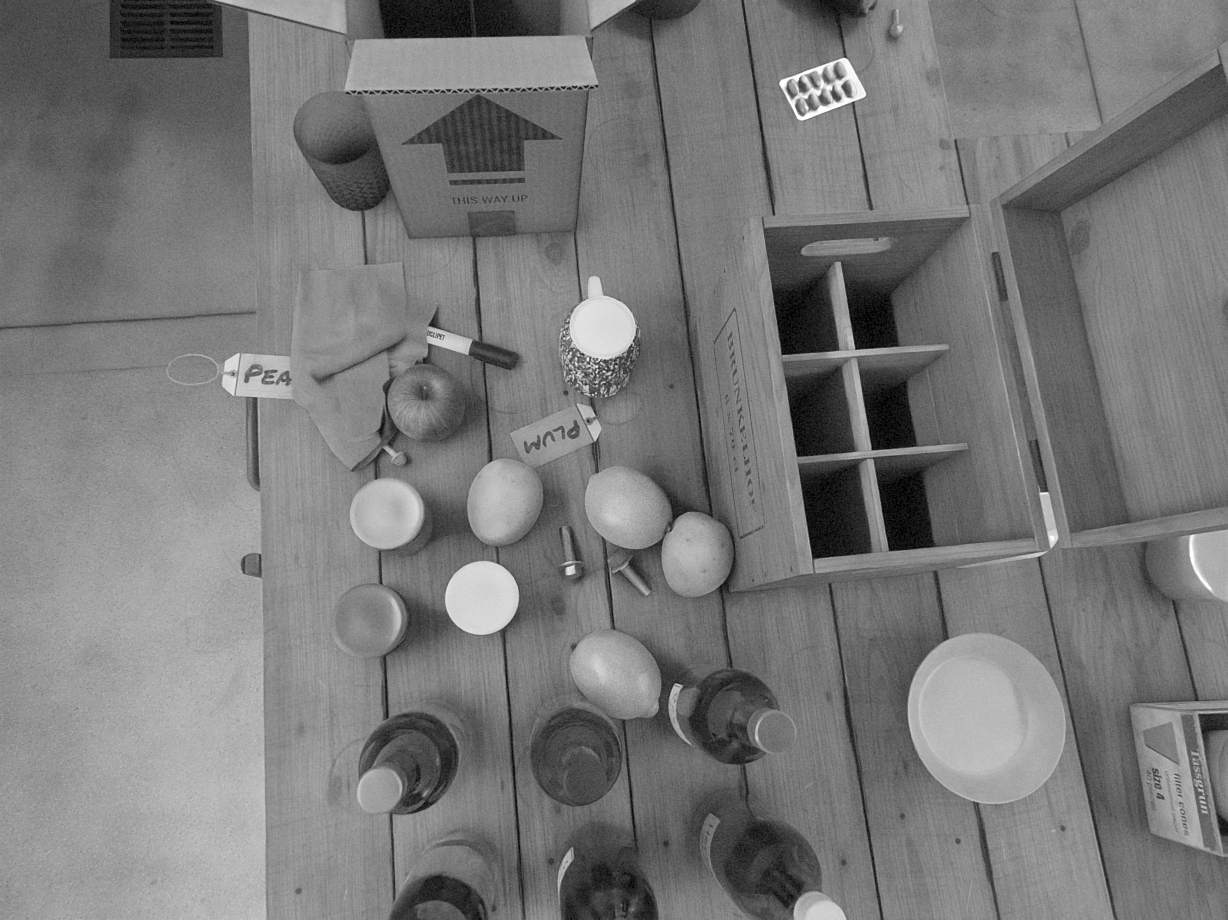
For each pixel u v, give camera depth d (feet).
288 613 2.699
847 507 2.578
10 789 5.040
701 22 3.307
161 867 5.030
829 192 3.208
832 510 2.707
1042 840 2.785
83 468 5.457
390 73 1.892
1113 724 3.096
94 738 5.138
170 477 5.498
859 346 3.052
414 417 2.649
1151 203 2.122
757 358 2.284
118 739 5.149
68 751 5.110
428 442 2.858
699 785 2.714
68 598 5.287
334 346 2.866
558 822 2.649
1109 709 3.106
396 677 2.691
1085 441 2.201
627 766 2.752
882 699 2.829
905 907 2.699
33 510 5.375
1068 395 2.217
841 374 2.539
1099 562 3.221
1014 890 2.743
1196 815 2.810
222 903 5.022
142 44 6.090
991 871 2.750
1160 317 2.106
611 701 2.531
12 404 5.497
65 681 5.188
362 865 2.570
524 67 1.943
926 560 2.109
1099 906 2.760
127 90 6.011
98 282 5.707
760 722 1.859
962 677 2.826
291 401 2.841
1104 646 3.154
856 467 2.483
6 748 5.082
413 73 1.897
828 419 2.676
